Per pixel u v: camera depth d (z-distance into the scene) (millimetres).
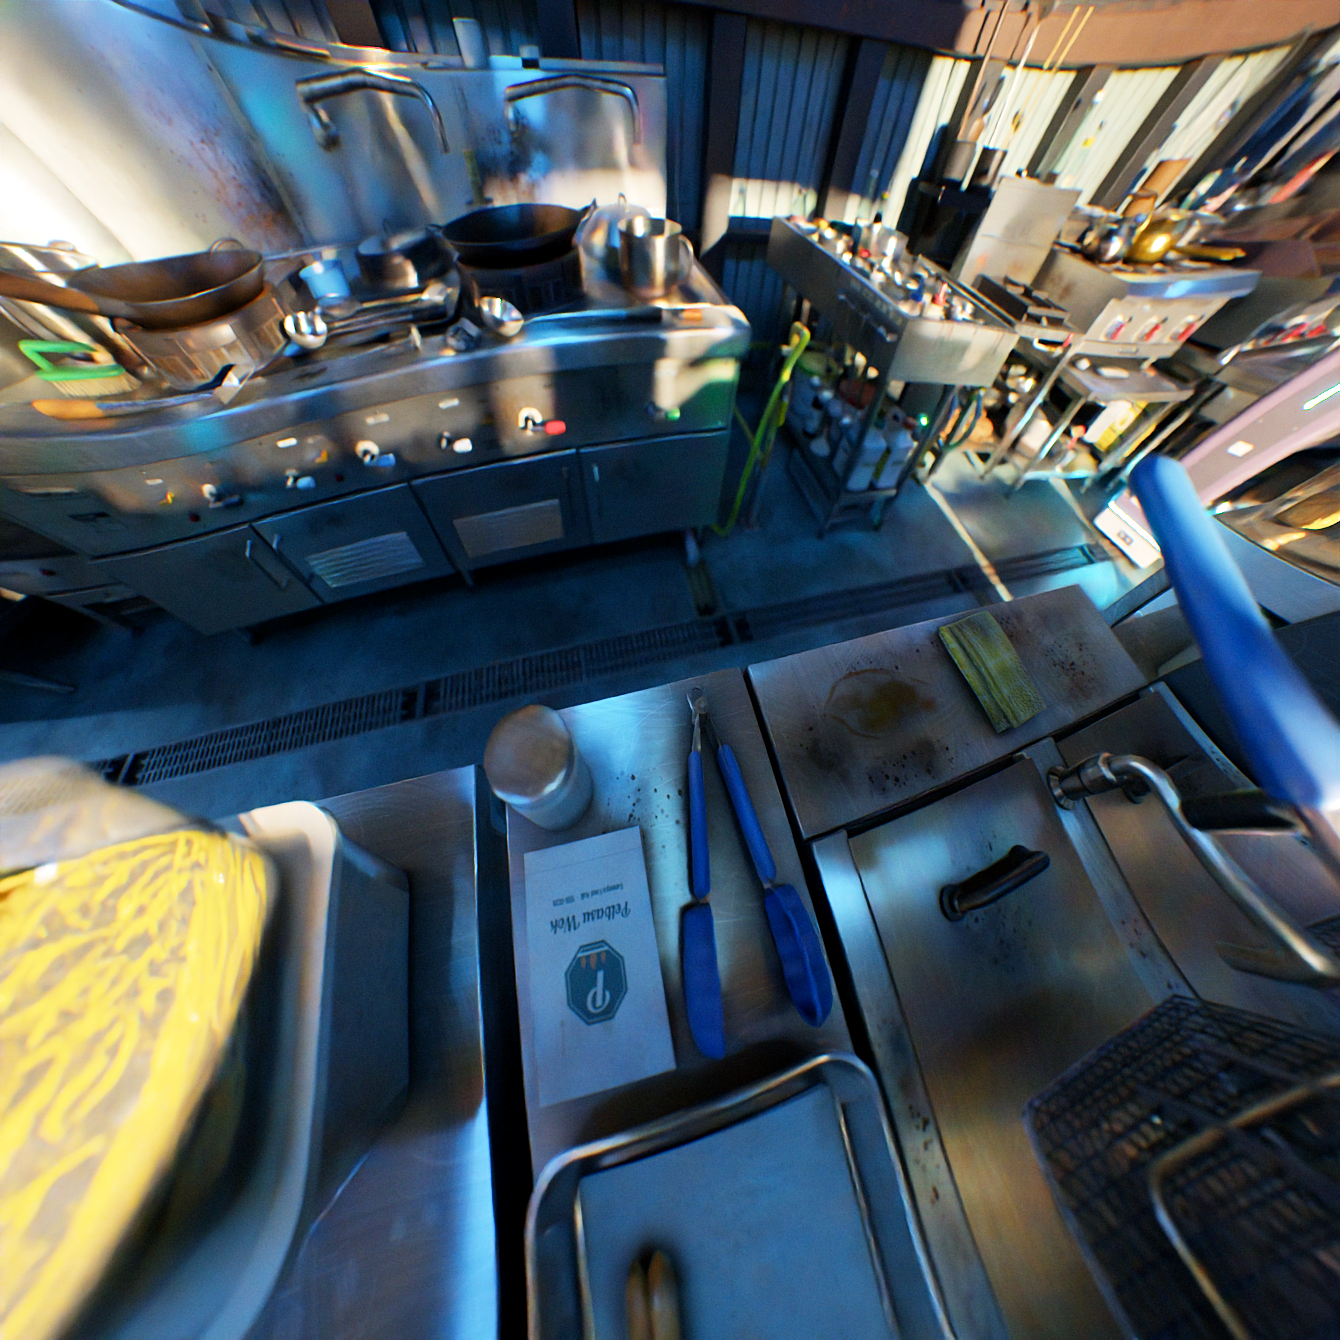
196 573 1006
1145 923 263
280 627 1403
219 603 1112
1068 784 300
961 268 1489
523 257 907
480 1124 239
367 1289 196
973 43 1232
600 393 1027
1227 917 265
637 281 1065
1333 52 1712
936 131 1459
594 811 312
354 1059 200
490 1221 214
